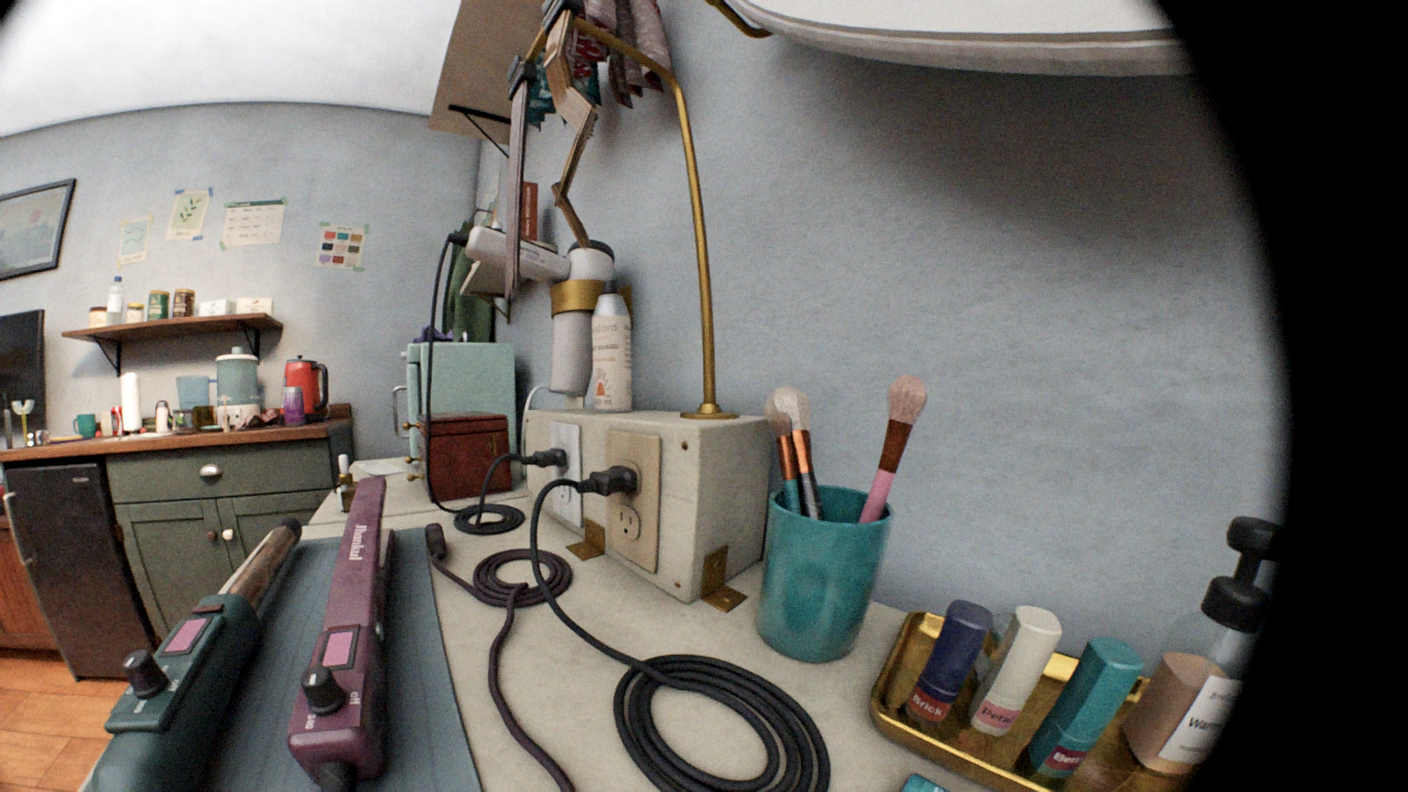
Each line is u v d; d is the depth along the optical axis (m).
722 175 0.299
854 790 0.064
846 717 0.100
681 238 0.367
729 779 0.086
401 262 1.246
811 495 0.185
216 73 0.483
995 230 0.107
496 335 1.065
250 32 0.414
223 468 0.618
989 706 0.057
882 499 0.144
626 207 0.449
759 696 0.126
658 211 0.393
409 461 0.528
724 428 0.226
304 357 1.066
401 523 0.383
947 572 0.150
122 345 0.586
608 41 0.197
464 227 1.030
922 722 0.076
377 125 1.069
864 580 0.130
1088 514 0.068
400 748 0.096
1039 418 0.100
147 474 0.473
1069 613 0.067
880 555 0.130
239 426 0.637
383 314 1.232
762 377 0.297
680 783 0.086
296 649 0.140
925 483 0.171
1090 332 0.066
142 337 0.625
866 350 0.208
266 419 0.719
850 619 0.133
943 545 0.155
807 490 0.188
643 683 0.147
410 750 0.097
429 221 1.287
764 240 0.274
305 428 0.735
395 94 0.996
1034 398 0.102
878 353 0.199
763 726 0.106
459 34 0.459
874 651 0.135
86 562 0.310
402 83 0.944
